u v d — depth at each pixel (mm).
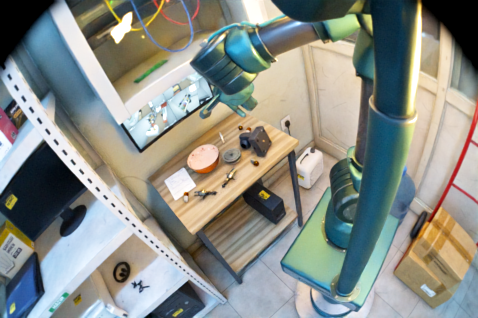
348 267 481
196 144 1256
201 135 1307
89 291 1021
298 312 1350
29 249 836
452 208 1138
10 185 592
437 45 660
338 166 595
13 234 743
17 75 299
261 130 1042
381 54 150
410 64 134
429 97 869
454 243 857
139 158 1146
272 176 1896
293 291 1471
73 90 746
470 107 650
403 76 146
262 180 1866
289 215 1576
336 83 1380
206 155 1148
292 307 1420
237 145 1169
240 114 637
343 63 1208
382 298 1274
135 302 1096
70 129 818
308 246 752
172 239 1583
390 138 200
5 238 716
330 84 1430
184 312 1336
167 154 1240
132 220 758
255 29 301
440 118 867
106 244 742
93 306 974
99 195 633
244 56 317
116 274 1212
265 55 322
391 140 201
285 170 1961
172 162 1232
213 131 1277
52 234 868
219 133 1147
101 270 1253
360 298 621
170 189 1130
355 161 497
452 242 864
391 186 253
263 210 1533
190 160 1114
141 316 1071
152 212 1384
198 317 1436
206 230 1681
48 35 519
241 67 339
